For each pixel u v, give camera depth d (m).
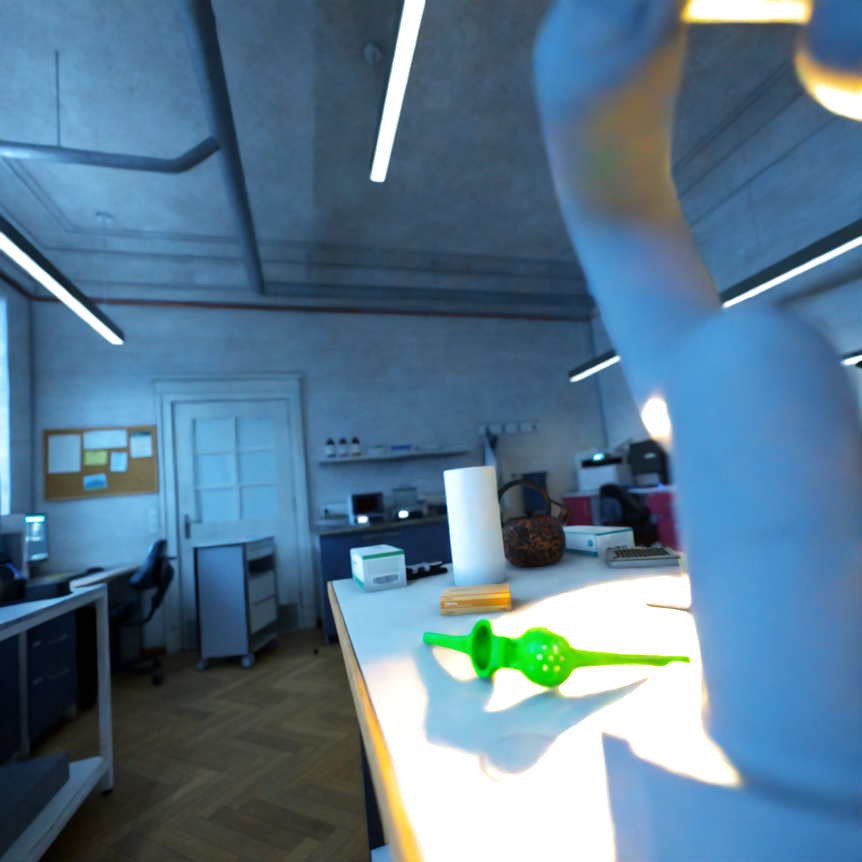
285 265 4.150
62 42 2.087
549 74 0.242
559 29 0.235
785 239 3.128
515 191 3.454
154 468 3.767
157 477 3.760
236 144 2.329
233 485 3.945
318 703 2.443
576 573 1.005
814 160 2.924
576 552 1.258
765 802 0.172
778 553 0.187
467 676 0.501
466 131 2.834
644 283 0.332
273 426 4.095
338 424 4.266
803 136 2.962
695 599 0.221
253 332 4.137
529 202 3.604
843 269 2.812
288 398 4.144
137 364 3.831
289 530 4.031
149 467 3.758
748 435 0.193
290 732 2.154
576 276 4.984
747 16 0.254
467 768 0.333
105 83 2.299
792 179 3.058
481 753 0.351
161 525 3.745
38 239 3.456
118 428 3.720
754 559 0.193
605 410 5.100
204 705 2.567
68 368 3.681
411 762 0.348
